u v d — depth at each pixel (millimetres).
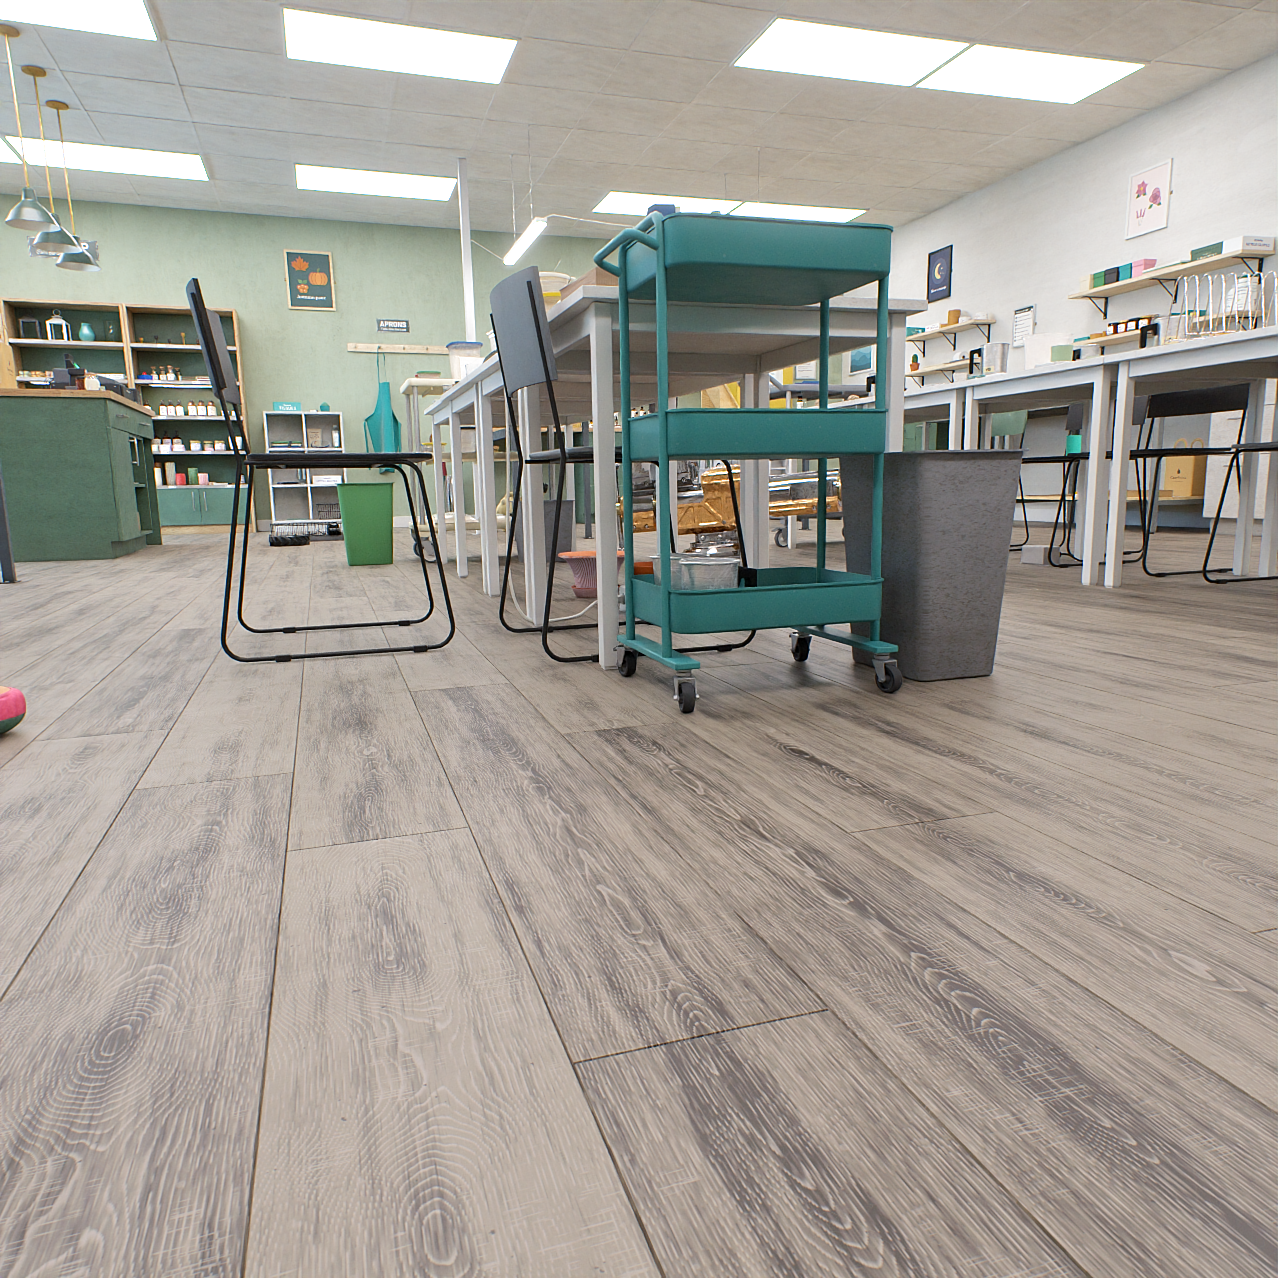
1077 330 7242
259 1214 507
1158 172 6491
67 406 5246
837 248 1547
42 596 3534
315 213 8460
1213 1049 635
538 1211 503
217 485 8380
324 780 1243
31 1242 495
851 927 807
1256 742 1339
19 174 7424
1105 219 6939
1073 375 3247
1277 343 2576
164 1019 693
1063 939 783
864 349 9975
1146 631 2281
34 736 1505
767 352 2601
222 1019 690
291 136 6625
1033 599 2906
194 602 3260
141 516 6436
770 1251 475
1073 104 6337
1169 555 4317
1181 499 5834
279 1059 640
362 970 753
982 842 990
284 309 8630
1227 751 1298
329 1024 679
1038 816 1062
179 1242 491
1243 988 708
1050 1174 524
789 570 1937
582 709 1603
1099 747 1326
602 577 1907
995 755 1295
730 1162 535
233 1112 588
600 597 1922
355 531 4650
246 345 8577
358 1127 571
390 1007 699
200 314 1989
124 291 8232
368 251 8777
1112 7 5099
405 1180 527
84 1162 551
